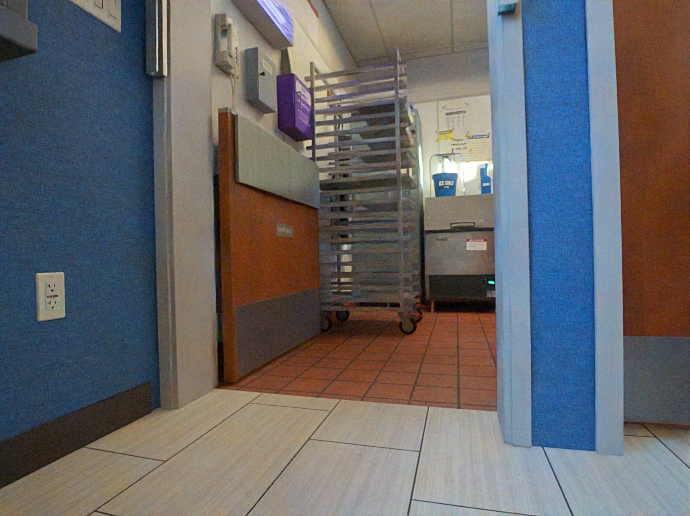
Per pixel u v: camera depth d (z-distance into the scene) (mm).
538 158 944
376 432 1058
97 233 1065
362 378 1540
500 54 965
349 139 3140
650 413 1011
